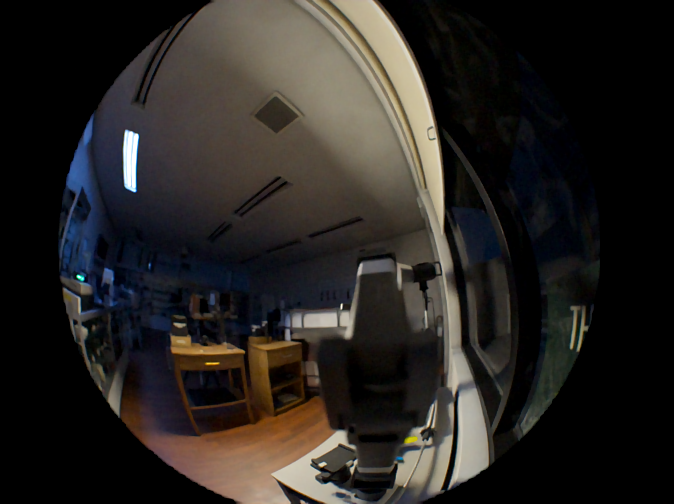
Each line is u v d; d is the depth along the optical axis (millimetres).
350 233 3324
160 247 3322
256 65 598
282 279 5291
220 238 3166
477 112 723
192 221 2389
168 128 782
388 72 414
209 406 632
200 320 1451
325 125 1204
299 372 1513
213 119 924
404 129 748
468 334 780
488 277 2304
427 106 285
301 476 108
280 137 1278
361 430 80
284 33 393
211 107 809
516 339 140
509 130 606
